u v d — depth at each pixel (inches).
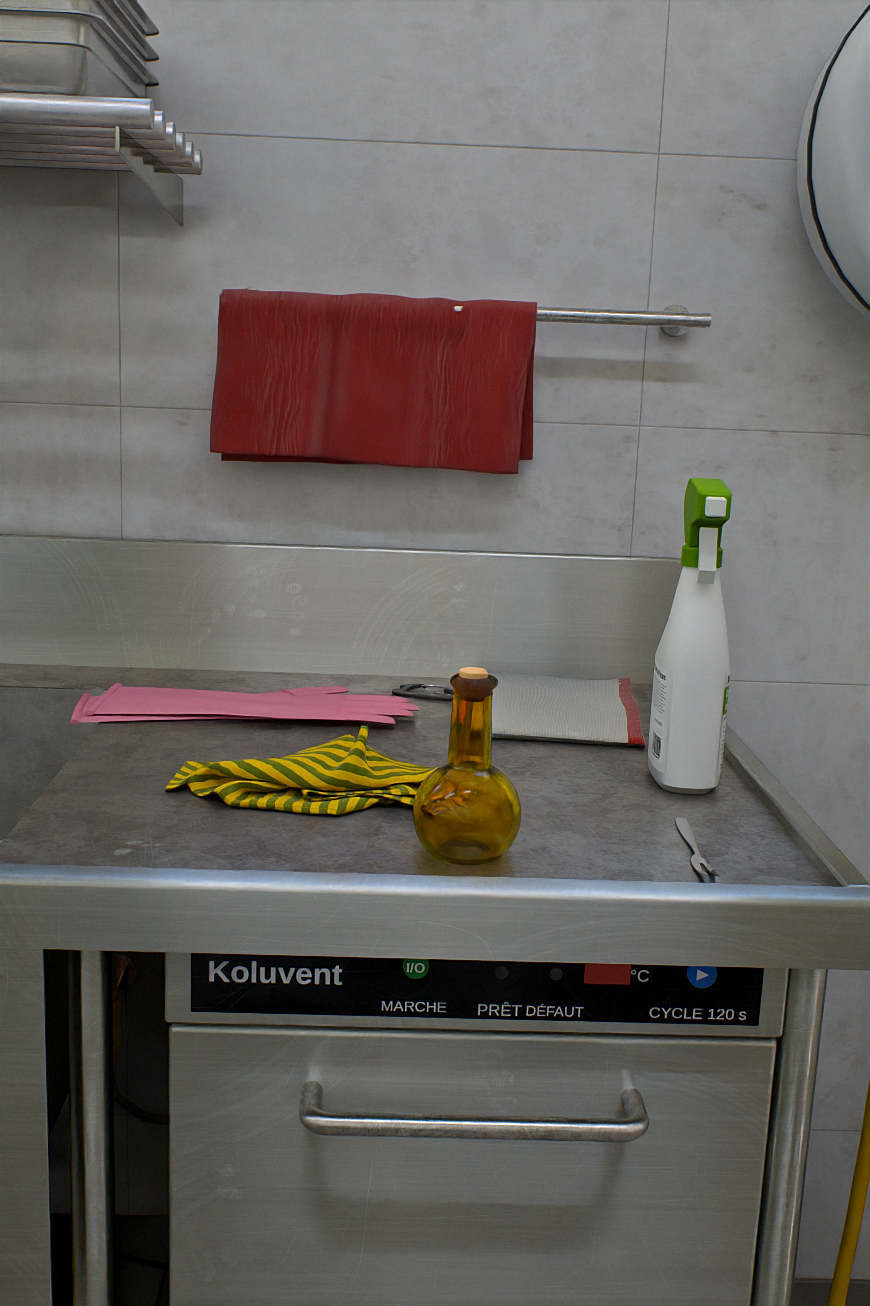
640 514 63.66
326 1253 41.62
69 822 42.60
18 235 60.37
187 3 58.48
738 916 37.55
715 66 59.50
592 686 61.50
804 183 57.09
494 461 60.24
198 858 40.02
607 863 40.91
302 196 60.28
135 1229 65.35
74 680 60.53
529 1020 39.93
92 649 63.17
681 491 63.47
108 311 61.15
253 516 63.27
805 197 57.41
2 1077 38.87
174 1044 40.02
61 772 47.52
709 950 37.75
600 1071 40.51
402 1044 40.18
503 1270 41.89
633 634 63.59
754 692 65.63
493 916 37.39
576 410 62.56
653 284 61.43
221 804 44.84
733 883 39.71
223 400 59.24
